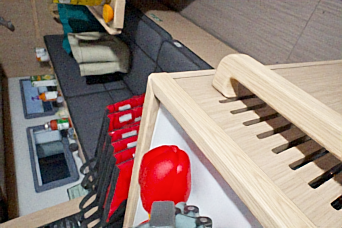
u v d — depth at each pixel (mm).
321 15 933
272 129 296
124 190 659
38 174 1502
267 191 208
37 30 2151
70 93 1557
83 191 1216
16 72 2296
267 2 1121
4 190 1320
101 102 1529
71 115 1406
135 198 513
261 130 288
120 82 1757
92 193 714
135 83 1517
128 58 1504
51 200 1416
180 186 279
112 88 1695
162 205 139
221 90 334
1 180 1289
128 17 1460
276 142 275
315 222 196
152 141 408
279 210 194
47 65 2410
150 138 402
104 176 696
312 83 462
